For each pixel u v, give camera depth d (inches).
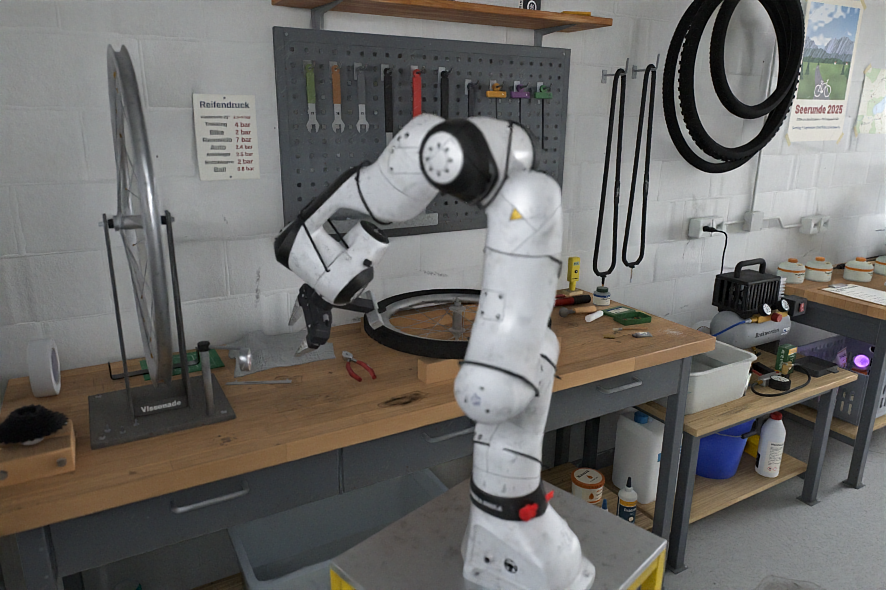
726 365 79.12
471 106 72.71
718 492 90.94
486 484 38.44
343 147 67.25
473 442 38.92
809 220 112.92
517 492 38.07
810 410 109.76
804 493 98.18
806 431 120.23
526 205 33.28
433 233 76.41
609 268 88.83
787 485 102.52
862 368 116.62
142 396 50.20
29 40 52.41
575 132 83.58
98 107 56.01
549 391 38.98
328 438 48.00
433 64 70.13
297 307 54.01
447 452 56.31
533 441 37.91
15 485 40.84
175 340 64.22
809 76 105.48
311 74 62.90
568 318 75.54
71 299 58.55
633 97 87.25
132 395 50.36
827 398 93.11
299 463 49.05
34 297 57.03
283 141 63.94
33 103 53.57
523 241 33.62
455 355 56.52
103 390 54.85
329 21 64.21
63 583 60.80
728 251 106.16
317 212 42.35
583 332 70.71
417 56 68.95
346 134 67.07
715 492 90.93
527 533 37.76
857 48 110.56
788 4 89.31
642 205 89.13
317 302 50.48
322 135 65.80
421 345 57.13
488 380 33.52
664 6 86.03
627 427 88.15
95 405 51.00
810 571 83.13
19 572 62.11
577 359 62.87
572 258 84.25
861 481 102.62
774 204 109.44
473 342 35.57
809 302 105.19
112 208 58.51
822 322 105.16
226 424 49.09
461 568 39.94
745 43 95.92
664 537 76.88
